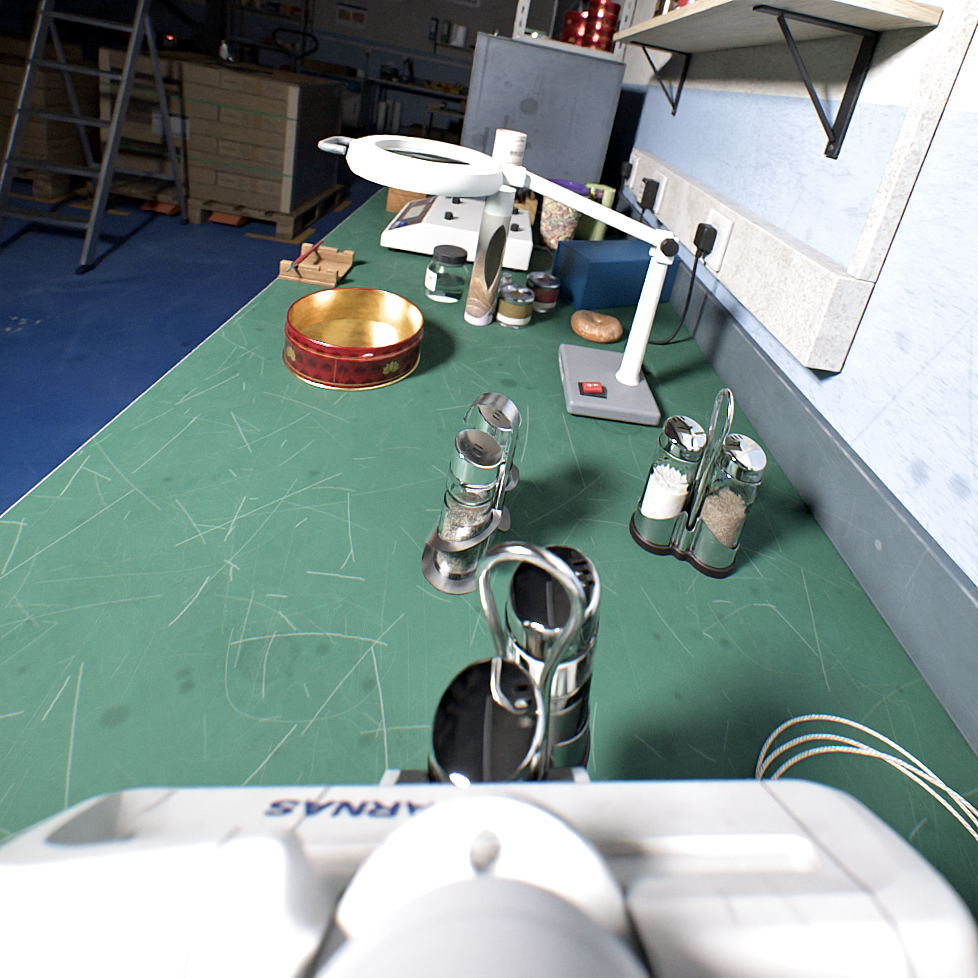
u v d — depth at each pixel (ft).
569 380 2.271
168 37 19.465
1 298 6.902
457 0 24.952
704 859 0.381
